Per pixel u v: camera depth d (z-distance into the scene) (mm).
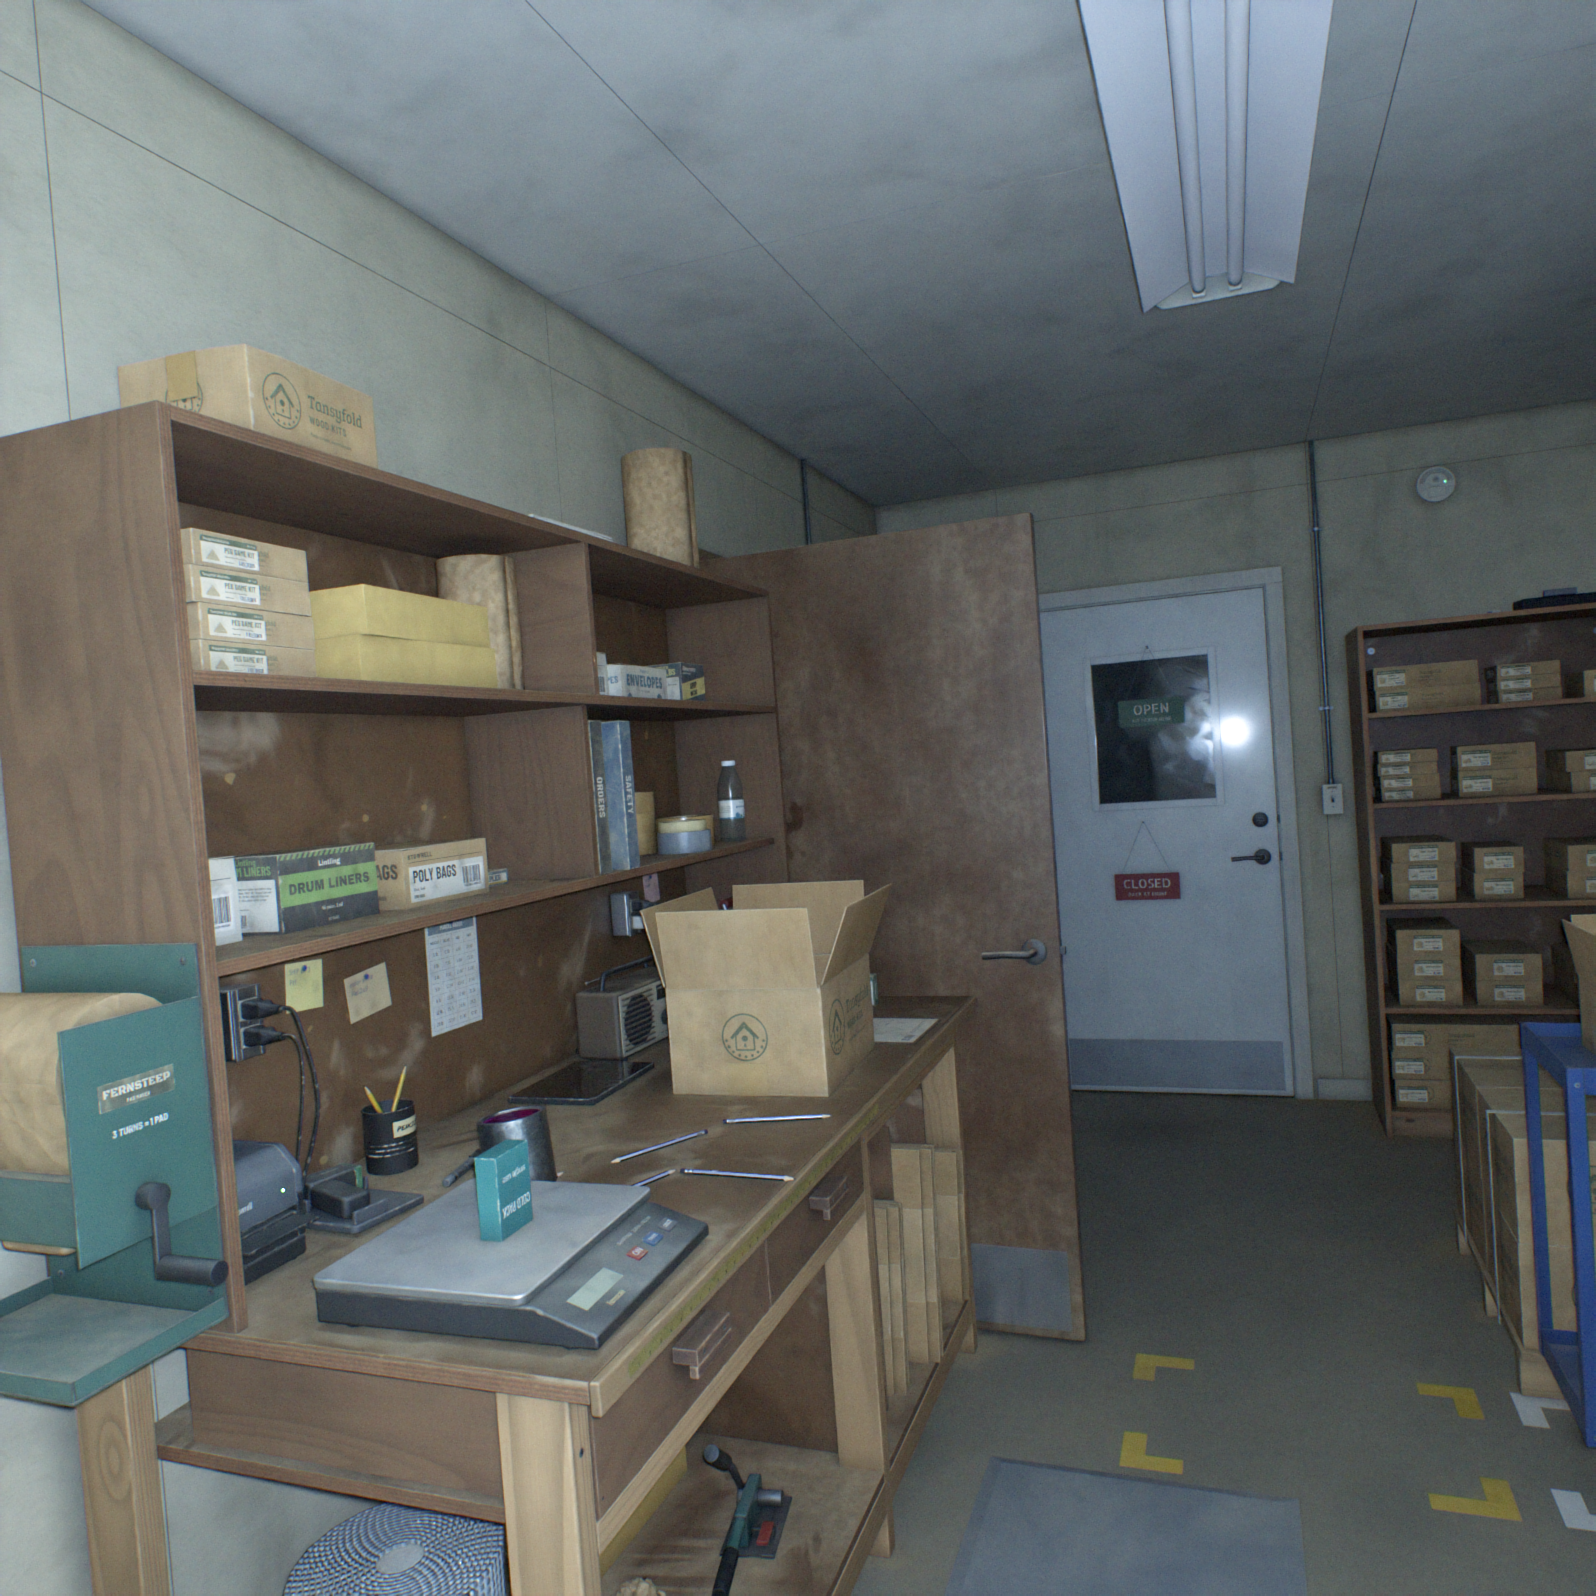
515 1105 2185
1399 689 4129
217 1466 1419
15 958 1432
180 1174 1273
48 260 1527
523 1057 2372
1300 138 1832
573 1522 1199
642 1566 1939
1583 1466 2271
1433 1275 3096
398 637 1698
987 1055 2922
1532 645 4283
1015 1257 2921
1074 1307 2872
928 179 2254
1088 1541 2145
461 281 2375
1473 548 4356
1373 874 4109
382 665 1671
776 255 2541
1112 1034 4905
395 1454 1331
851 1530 1992
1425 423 4380
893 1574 2109
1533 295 3117
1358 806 4401
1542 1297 2459
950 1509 2279
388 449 2135
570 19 1705
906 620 2944
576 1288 1285
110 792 1346
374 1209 1614
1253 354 3437
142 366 1513
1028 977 2873
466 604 1866
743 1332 1601
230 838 1714
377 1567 1531
